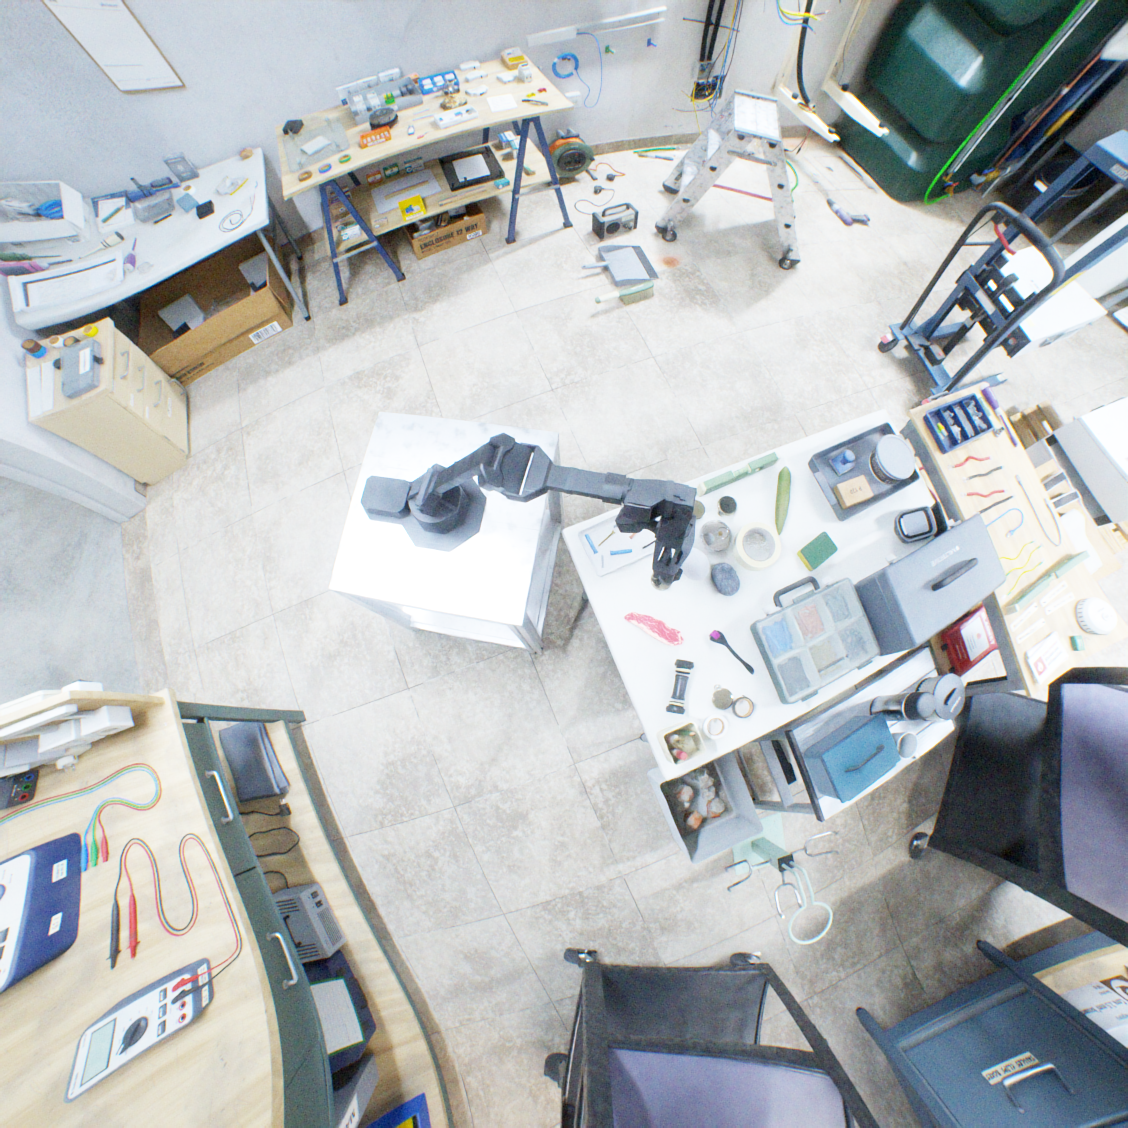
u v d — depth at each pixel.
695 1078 0.988
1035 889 1.128
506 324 2.334
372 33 1.653
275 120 1.784
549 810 1.813
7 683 1.905
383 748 1.870
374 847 1.767
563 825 1.798
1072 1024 1.344
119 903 0.940
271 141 1.852
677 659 1.211
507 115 1.710
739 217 2.546
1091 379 2.315
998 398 2.266
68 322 1.683
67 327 1.690
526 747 1.874
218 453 2.198
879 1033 1.432
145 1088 0.860
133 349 1.766
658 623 1.255
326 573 2.044
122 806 0.997
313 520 2.102
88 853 0.969
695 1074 0.990
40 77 1.543
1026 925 1.610
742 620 1.264
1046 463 1.702
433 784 1.837
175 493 2.151
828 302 2.387
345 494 2.129
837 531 1.319
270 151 1.890
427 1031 1.428
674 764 1.091
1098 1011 1.384
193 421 2.252
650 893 1.721
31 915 0.882
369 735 1.882
